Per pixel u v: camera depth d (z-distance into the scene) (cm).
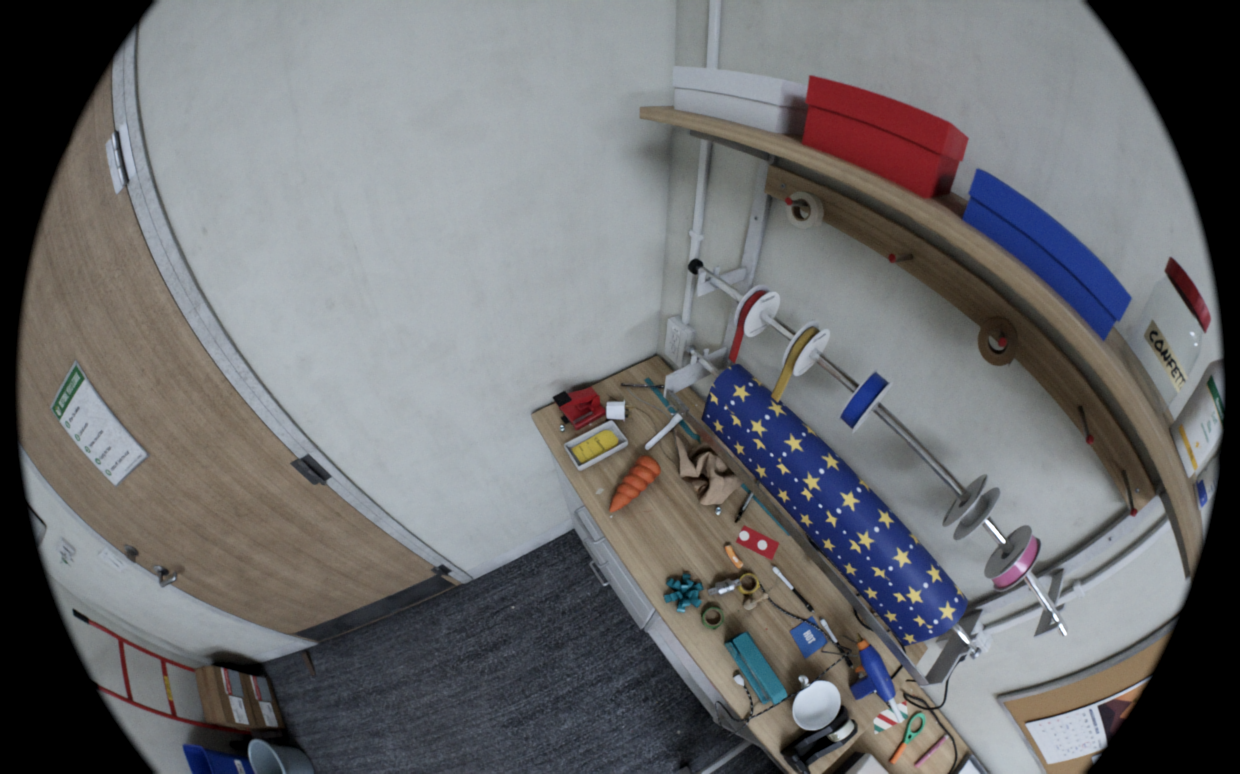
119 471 23.6
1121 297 7.2
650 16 43.8
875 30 23.1
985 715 30.3
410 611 130.9
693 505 77.7
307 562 78.8
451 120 43.0
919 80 23.2
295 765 52.2
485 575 146.3
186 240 25.0
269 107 24.0
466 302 66.4
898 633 41.9
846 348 53.6
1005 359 24.7
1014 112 15.0
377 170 41.5
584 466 83.0
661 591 65.3
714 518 75.4
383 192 44.4
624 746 97.7
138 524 29.9
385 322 58.6
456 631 127.6
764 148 29.8
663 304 97.1
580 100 51.3
